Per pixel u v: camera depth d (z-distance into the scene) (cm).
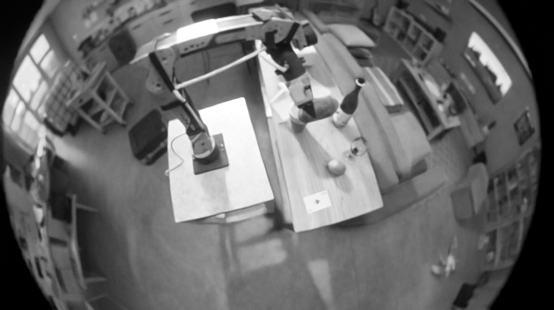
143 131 134.3
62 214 59.6
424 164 98.5
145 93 194.3
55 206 52.1
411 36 214.6
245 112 71.5
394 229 116.1
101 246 102.3
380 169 64.1
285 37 28.9
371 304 85.8
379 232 116.9
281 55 33.3
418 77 143.4
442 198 121.2
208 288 100.6
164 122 147.8
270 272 108.7
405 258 101.5
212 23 24.6
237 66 203.3
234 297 98.1
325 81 80.2
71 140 169.8
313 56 74.9
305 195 57.2
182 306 88.9
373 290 92.8
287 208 100.5
